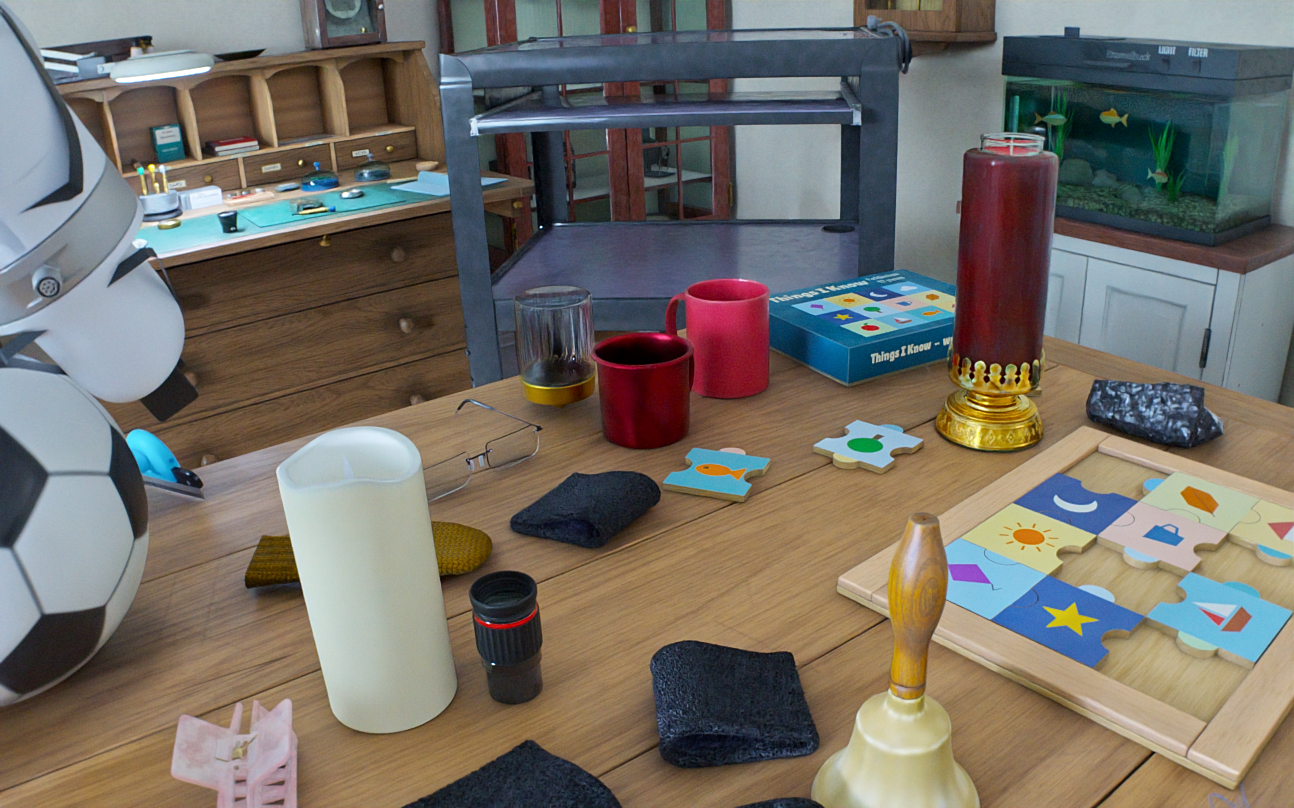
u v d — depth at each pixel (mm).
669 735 487
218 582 682
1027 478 745
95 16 2138
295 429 2261
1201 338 1588
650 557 693
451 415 946
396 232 2266
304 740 527
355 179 2236
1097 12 1901
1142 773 468
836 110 1326
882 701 450
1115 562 641
